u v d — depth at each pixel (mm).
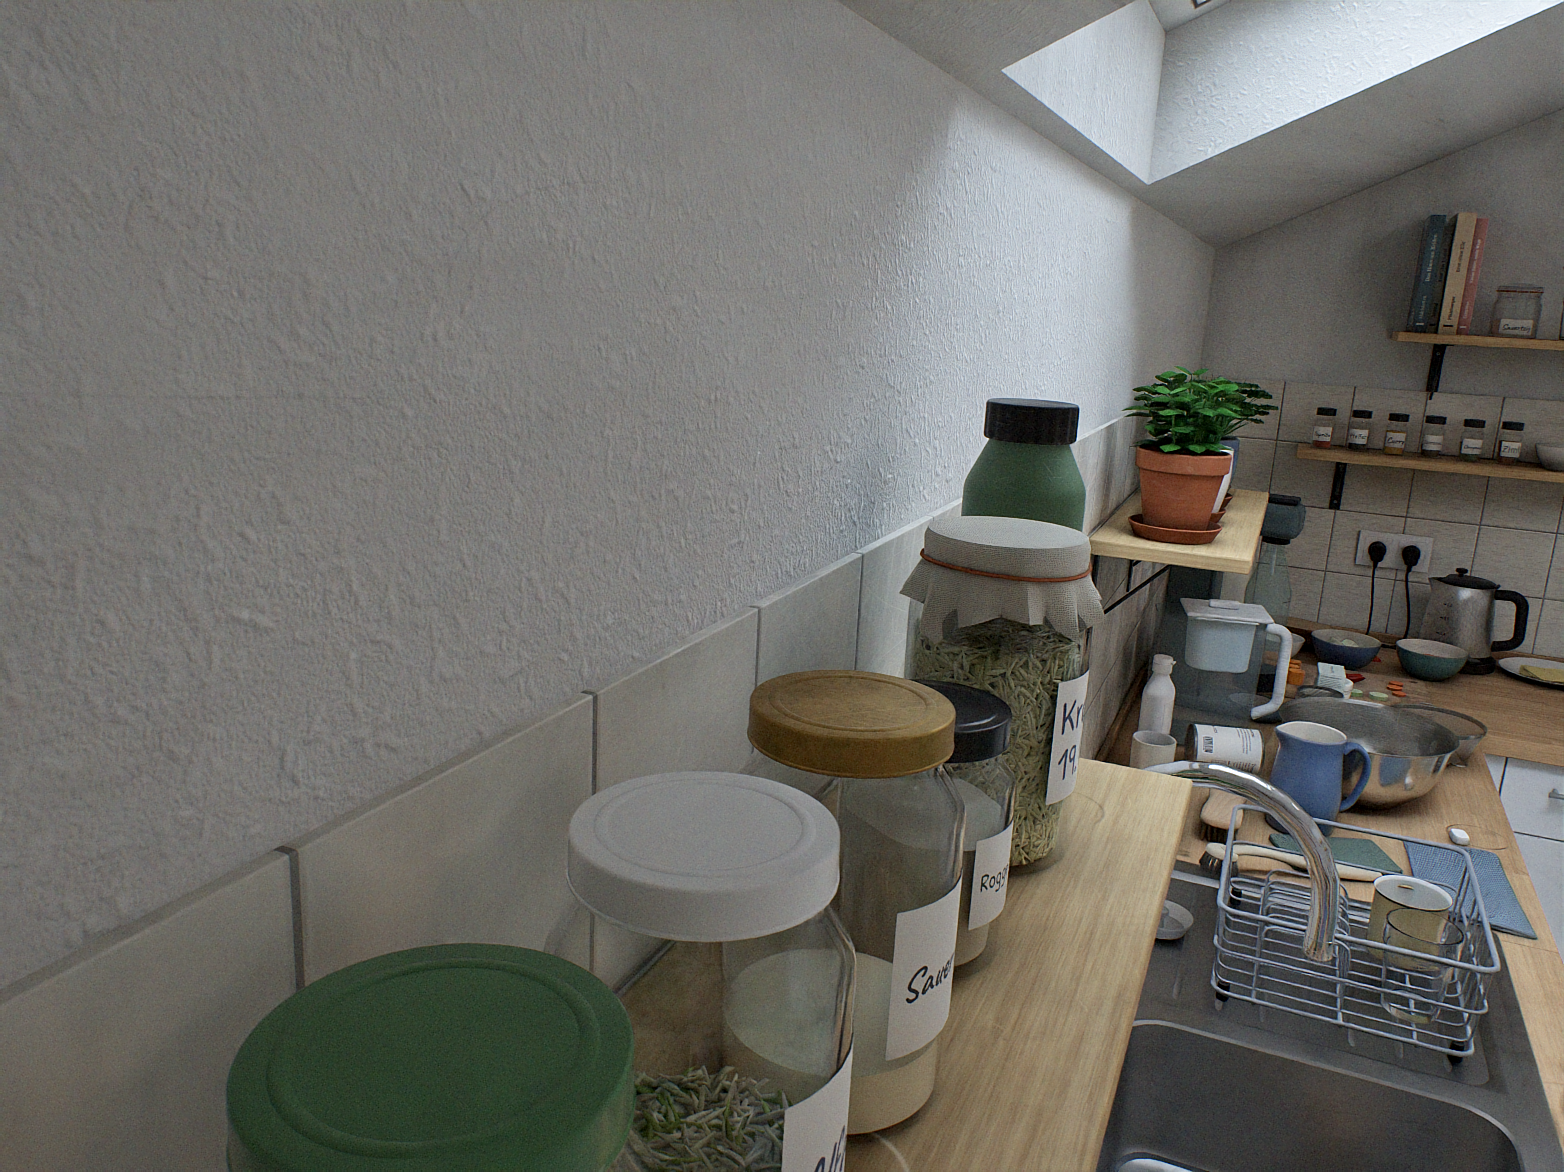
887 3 613
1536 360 2593
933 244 786
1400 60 1360
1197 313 2599
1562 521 2626
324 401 316
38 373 244
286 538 310
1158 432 1531
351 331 321
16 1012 252
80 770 265
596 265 425
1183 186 1618
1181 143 1469
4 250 234
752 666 590
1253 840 1722
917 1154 418
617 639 476
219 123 275
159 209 264
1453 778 1994
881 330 715
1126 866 642
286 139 293
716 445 533
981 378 951
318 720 330
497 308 377
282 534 309
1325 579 2846
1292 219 2731
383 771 358
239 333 288
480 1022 233
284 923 321
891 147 687
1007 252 972
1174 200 1721
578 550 440
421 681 368
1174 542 1526
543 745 426
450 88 343
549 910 446
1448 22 1334
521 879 425
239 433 292
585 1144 207
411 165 333
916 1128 432
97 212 250
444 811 378
